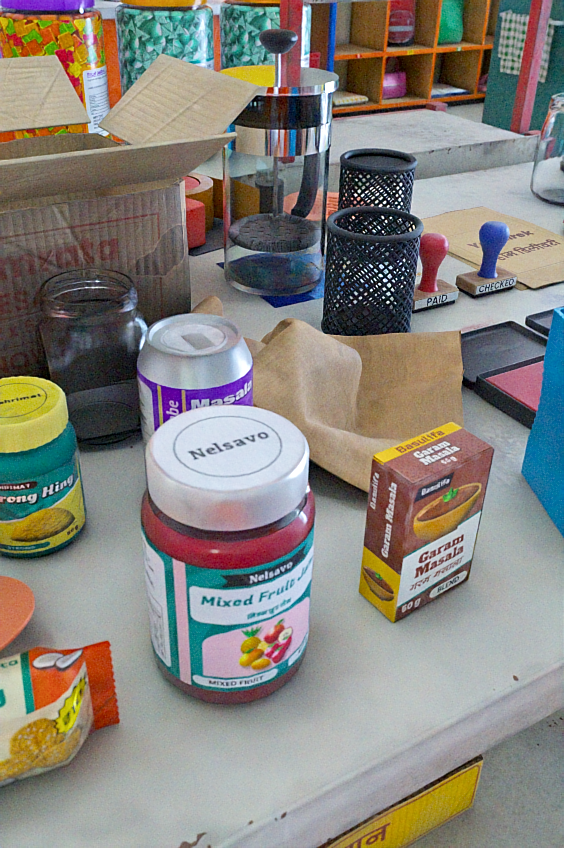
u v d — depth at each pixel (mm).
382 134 1272
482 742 441
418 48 5027
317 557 471
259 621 351
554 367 485
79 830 330
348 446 512
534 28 1170
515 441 579
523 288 811
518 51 3657
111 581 451
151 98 674
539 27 1167
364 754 362
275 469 330
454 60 5447
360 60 5087
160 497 332
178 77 666
